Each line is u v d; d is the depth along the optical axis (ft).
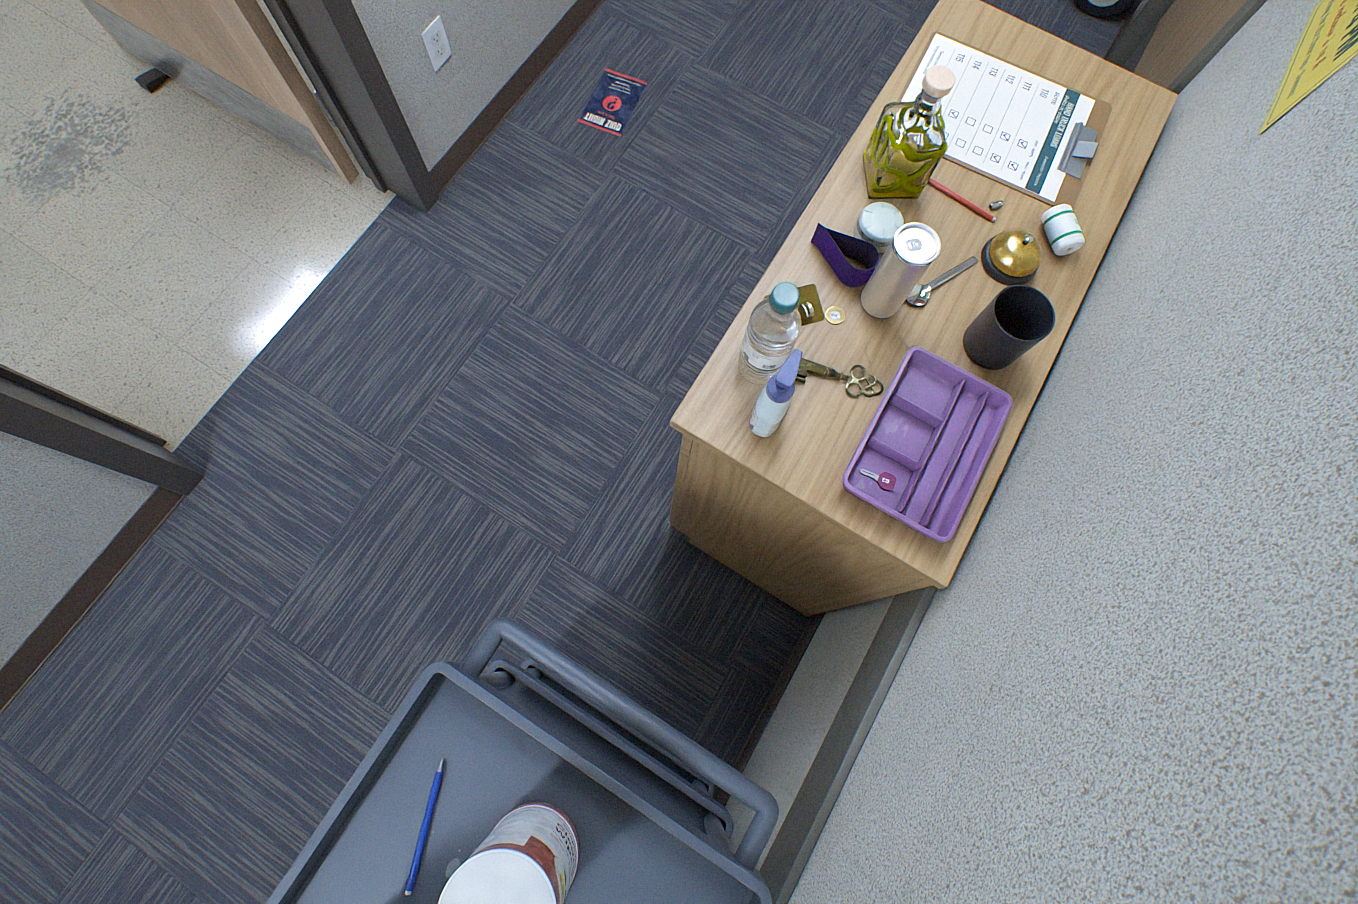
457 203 6.852
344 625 5.624
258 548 5.787
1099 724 1.693
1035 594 2.372
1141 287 3.003
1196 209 2.908
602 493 6.020
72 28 7.348
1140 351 2.655
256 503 5.900
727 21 7.657
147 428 6.067
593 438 6.167
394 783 2.716
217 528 5.826
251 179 6.861
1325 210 2.003
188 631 5.573
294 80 5.667
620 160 7.064
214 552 5.766
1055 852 1.592
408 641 5.603
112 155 6.893
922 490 3.131
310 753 5.333
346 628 5.618
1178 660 1.565
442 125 6.400
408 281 6.578
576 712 3.770
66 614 5.424
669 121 7.228
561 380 6.324
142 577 5.688
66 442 4.621
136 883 5.039
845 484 3.022
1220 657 1.455
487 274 6.626
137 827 5.147
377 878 2.617
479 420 6.185
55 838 5.108
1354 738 1.105
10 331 6.299
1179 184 3.266
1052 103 3.811
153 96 7.120
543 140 7.108
